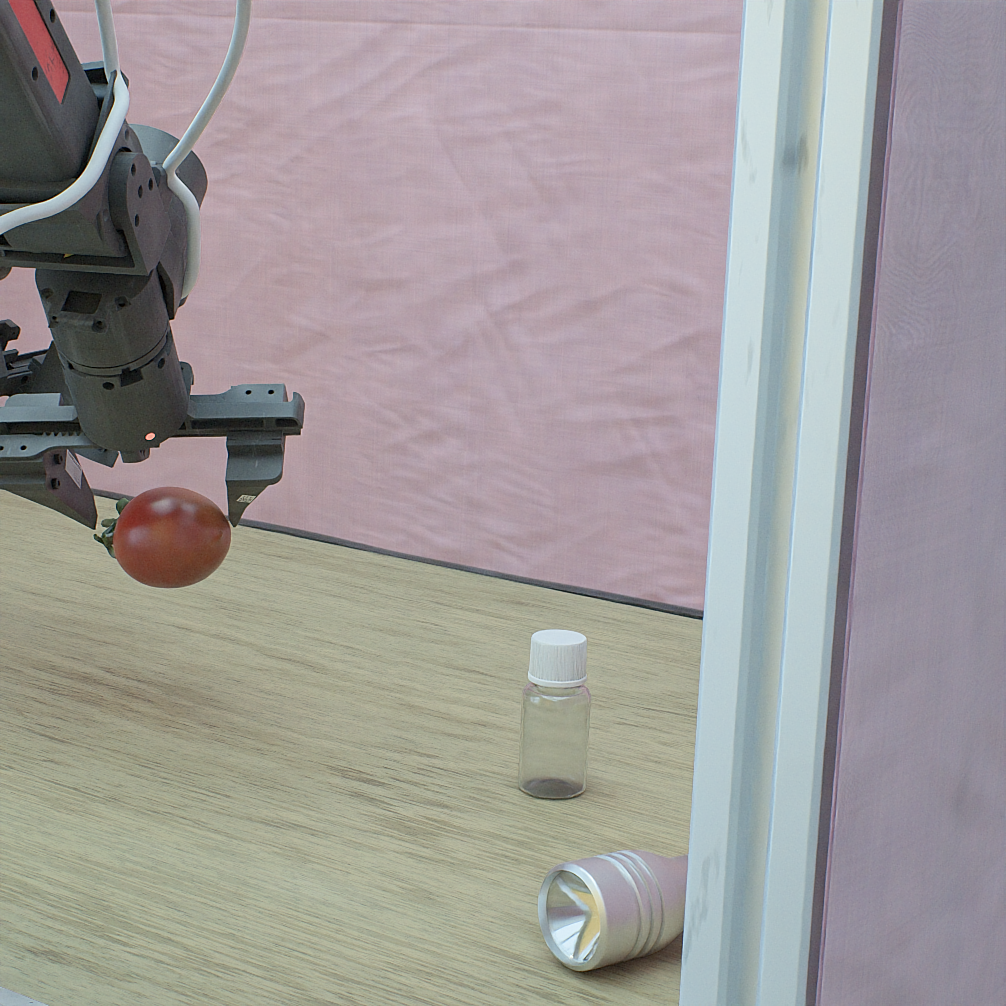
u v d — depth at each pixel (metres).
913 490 0.428
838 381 0.411
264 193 1.532
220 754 1.078
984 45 0.419
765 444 0.425
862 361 0.413
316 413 1.537
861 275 0.406
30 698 1.156
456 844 0.969
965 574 0.457
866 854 0.440
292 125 1.506
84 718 1.126
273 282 1.541
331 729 1.124
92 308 0.975
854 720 0.426
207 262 1.570
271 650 1.266
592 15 1.353
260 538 1.550
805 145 0.414
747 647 0.434
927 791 0.458
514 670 1.245
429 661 1.256
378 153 1.462
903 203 0.404
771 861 0.437
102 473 1.670
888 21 0.398
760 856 0.447
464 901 0.905
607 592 1.420
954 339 0.431
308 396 1.539
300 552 1.512
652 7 1.329
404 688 1.201
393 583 1.435
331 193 1.494
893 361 0.412
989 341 0.448
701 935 0.450
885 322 0.407
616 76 1.352
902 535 0.427
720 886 0.446
